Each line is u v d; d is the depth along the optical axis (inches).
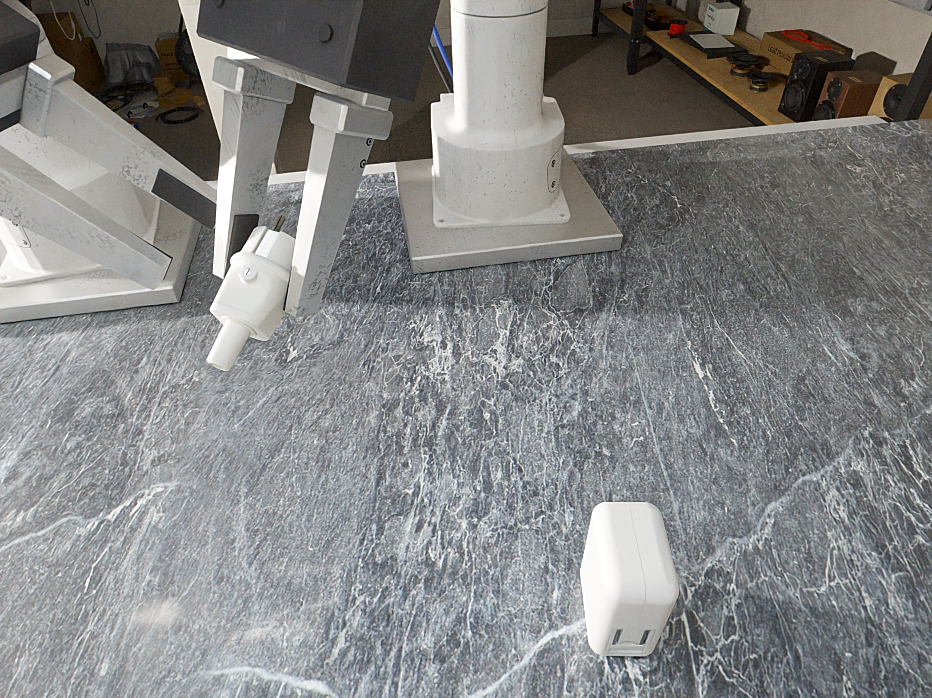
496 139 21.19
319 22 8.69
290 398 17.53
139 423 17.00
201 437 16.56
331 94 9.65
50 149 19.43
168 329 19.98
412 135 108.78
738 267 21.56
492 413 16.89
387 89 9.67
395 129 110.94
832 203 24.60
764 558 13.51
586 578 12.27
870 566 13.29
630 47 125.29
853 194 25.08
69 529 14.57
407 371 18.20
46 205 9.40
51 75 10.41
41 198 9.33
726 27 119.87
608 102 117.36
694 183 26.14
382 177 27.39
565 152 27.11
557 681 11.78
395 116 115.37
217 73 10.13
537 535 14.10
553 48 142.45
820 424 16.25
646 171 27.07
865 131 29.47
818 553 13.55
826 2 101.60
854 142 28.62
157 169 11.21
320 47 8.77
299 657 12.25
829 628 12.35
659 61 133.76
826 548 13.64
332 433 16.53
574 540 13.98
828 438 15.90
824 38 103.14
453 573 13.48
